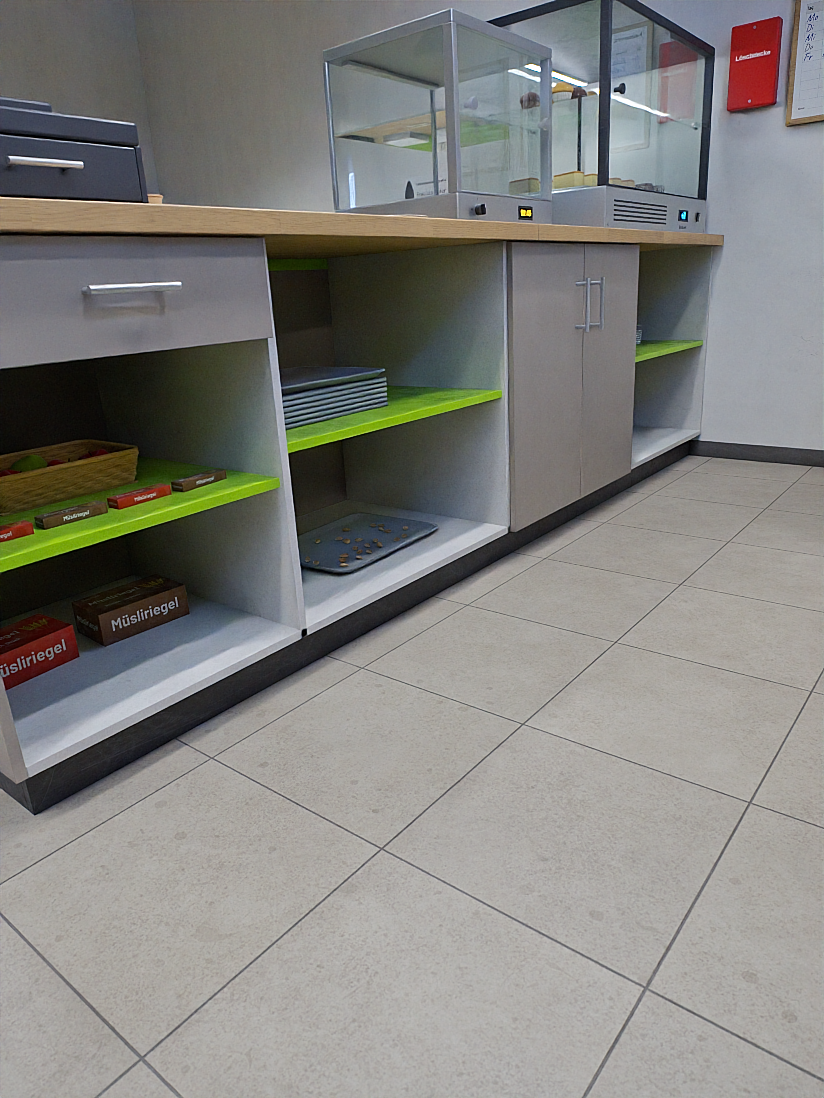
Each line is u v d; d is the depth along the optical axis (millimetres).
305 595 1727
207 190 4812
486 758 1295
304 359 2258
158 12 4629
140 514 1251
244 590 1633
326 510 2394
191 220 1157
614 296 2376
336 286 2268
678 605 1846
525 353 2016
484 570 2147
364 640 1760
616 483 2796
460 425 2130
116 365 1695
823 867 1013
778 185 2848
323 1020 841
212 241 1215
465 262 1968
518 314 1958
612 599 1903
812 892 973
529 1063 780
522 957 906
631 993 851
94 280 1074
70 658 1471
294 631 1545
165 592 1606
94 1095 771
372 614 1803
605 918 954
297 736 1392
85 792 1264
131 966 924
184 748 1374
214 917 992
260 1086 773
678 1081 753
